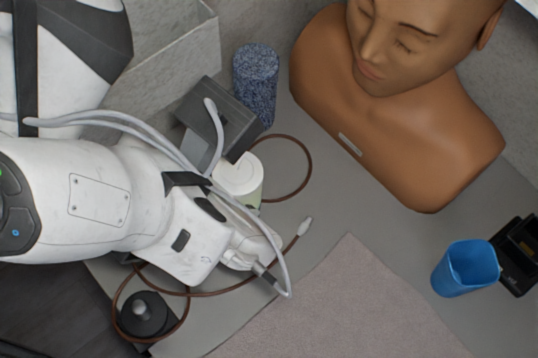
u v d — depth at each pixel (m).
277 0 0.763
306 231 0.773
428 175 0.717
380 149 0.749
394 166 0.748
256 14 0.755
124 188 0.360
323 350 0.717
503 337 0.732
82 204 0.325
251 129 0.444
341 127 0.788
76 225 0.326
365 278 0.753
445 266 0.680
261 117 0.792
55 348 1.602
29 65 0.320
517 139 0.785
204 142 0.448
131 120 0.395
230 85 0.858
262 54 0.720
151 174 0.397
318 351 0.717
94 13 0.333
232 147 0.439
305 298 0.741
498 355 0.723
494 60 0.728
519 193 0.807
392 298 0.743
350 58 0.721
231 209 0.503
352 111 0.749
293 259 0.765
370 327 0.729
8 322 1.626
